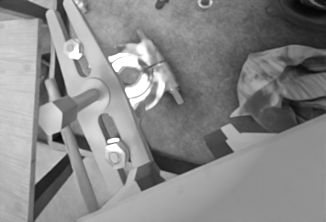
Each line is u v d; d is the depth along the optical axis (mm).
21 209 409
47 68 859
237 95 342
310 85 277
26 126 442
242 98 318
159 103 395
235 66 351
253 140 67
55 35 259
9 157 447
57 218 1215
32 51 475
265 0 349
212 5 385
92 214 67
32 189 419
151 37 426
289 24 329
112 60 428
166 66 381
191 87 375
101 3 497
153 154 379
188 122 367
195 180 52
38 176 1327
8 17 567
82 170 131
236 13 365
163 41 414
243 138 72
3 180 443
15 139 449
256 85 306
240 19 361
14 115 463
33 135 436
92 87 218
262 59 312
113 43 463
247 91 310
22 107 457
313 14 290
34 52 472
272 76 299
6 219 421
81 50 233
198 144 354
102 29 483
